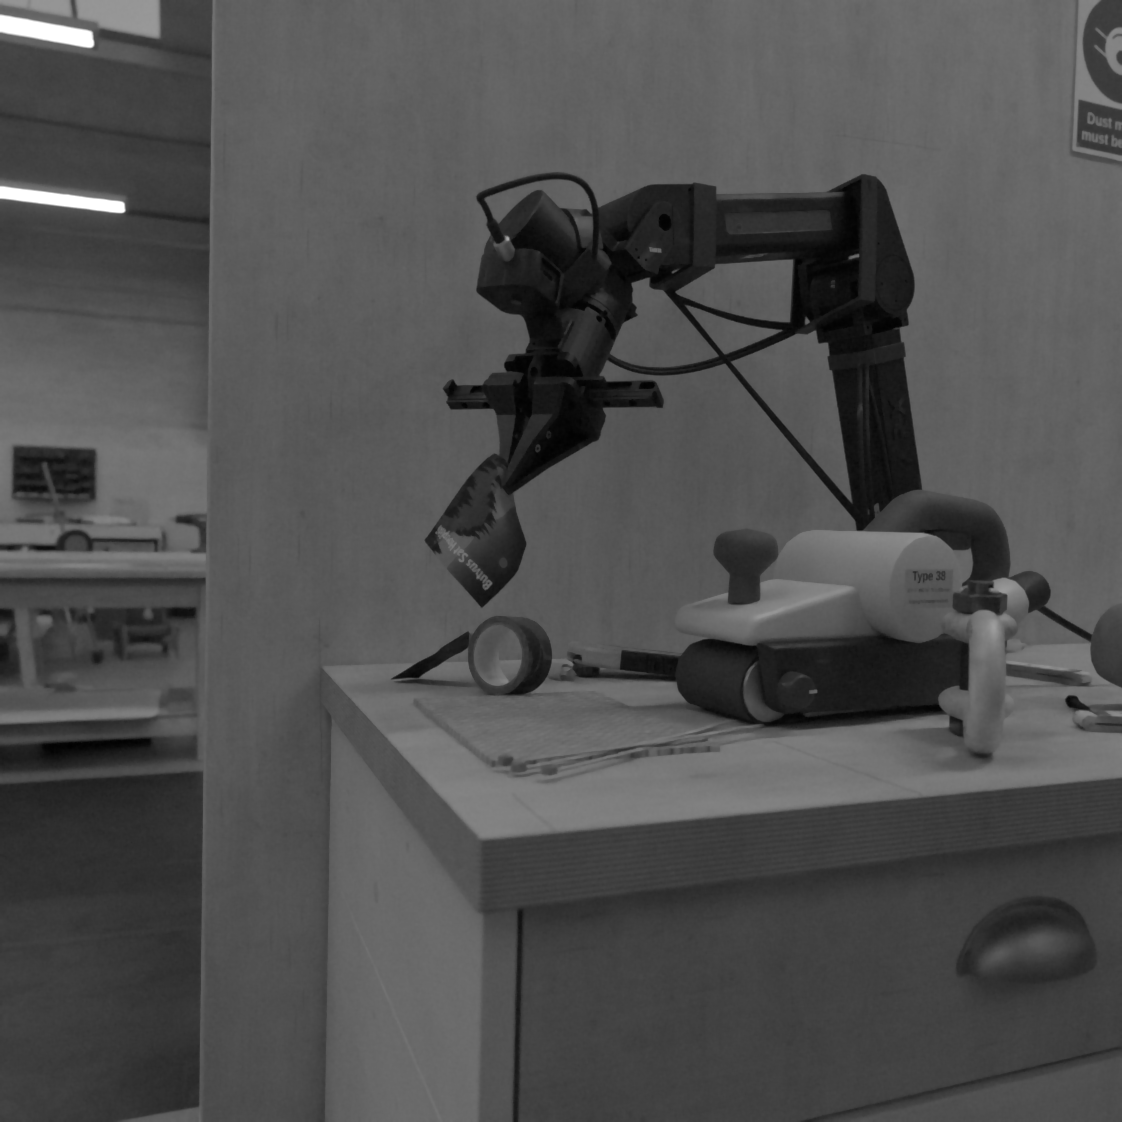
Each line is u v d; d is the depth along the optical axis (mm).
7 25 4952
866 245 853
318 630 919
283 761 912
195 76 8022
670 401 1040
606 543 1021
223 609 888
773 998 526
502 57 959
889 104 1125
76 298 9735
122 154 9086
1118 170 1256
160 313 10016
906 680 726
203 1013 903
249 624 896
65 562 3898
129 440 9780
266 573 900
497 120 960
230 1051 906
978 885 574
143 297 9953
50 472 9435
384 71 919
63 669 6380
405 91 927
